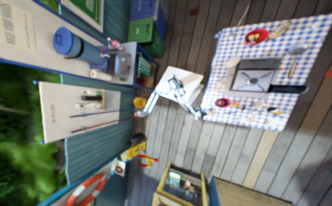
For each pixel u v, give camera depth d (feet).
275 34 2.302
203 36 5.002
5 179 12.648
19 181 13.500
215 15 4.701
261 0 4.073
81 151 4.155
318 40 2.164
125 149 7.055
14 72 10.950
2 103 11.901
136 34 4.259
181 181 5.816
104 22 3.859
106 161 5.635
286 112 2.514
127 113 6.517
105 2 3.731
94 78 3.779
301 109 4.085
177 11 5.277
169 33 5.586
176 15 5.322
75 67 3.140
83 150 4.228
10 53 2.047
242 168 5.187
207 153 5.735
